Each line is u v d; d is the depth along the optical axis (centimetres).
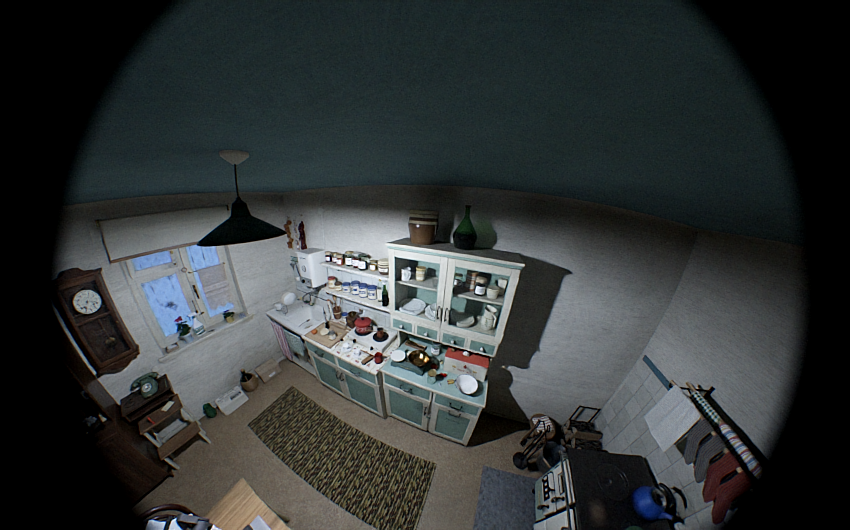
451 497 112.0
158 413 76.7
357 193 159.5
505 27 10.7
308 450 131.4
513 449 150.1
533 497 107.1
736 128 8.4
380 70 18.2
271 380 193.2
